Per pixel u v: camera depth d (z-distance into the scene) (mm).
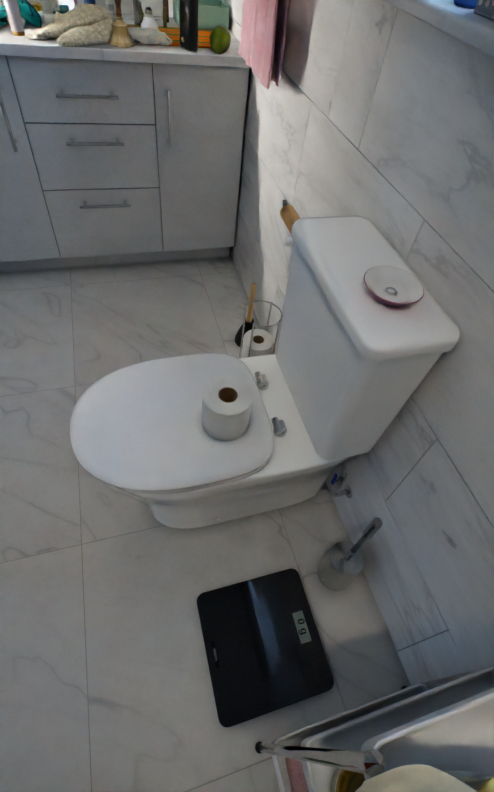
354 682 1092
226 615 1133
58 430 1450
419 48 749
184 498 966
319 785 642
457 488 823
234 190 1862
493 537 753
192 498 978
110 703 1009
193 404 1014
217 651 1079
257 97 1523
